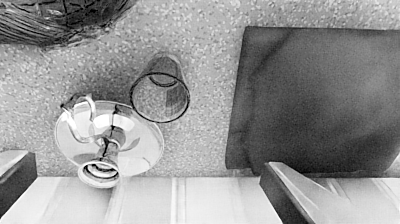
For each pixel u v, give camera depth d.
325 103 0.239
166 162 0.308
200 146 0.294
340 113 0.250
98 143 0.269
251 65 0.219
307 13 0.203
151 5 0.190
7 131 0.259
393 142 0.278
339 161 0.293
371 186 0.354
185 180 0.331
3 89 0.227
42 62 0.213
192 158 0.307
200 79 0.235
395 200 0.337
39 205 0.281
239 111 0.257
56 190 0.299
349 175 0.355
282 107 0.253
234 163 0.291
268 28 0.200
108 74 0.225
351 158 0.292
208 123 0.272
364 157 0.291
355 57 0.213
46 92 0.232
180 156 0.303
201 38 0.210
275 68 0.219
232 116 0.261
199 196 0.312
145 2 0.189
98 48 0.209
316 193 0.061
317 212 0.054
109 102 0.228
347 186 0.350
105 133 0.254
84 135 0.269
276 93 0.237
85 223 0.269
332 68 0.222
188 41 0.211
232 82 0.240
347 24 0.211
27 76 0.221
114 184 0.233
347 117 0.256
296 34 0.185
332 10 0.203
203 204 0.303
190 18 0.199
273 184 0.071
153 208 0.292
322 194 0.060
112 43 0.207
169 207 0.295
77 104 0.223
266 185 0.075
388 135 0.278
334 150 0.291
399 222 0.309
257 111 0.258
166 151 0.296
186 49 0.215
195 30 0.205
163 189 0.315
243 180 0.341
